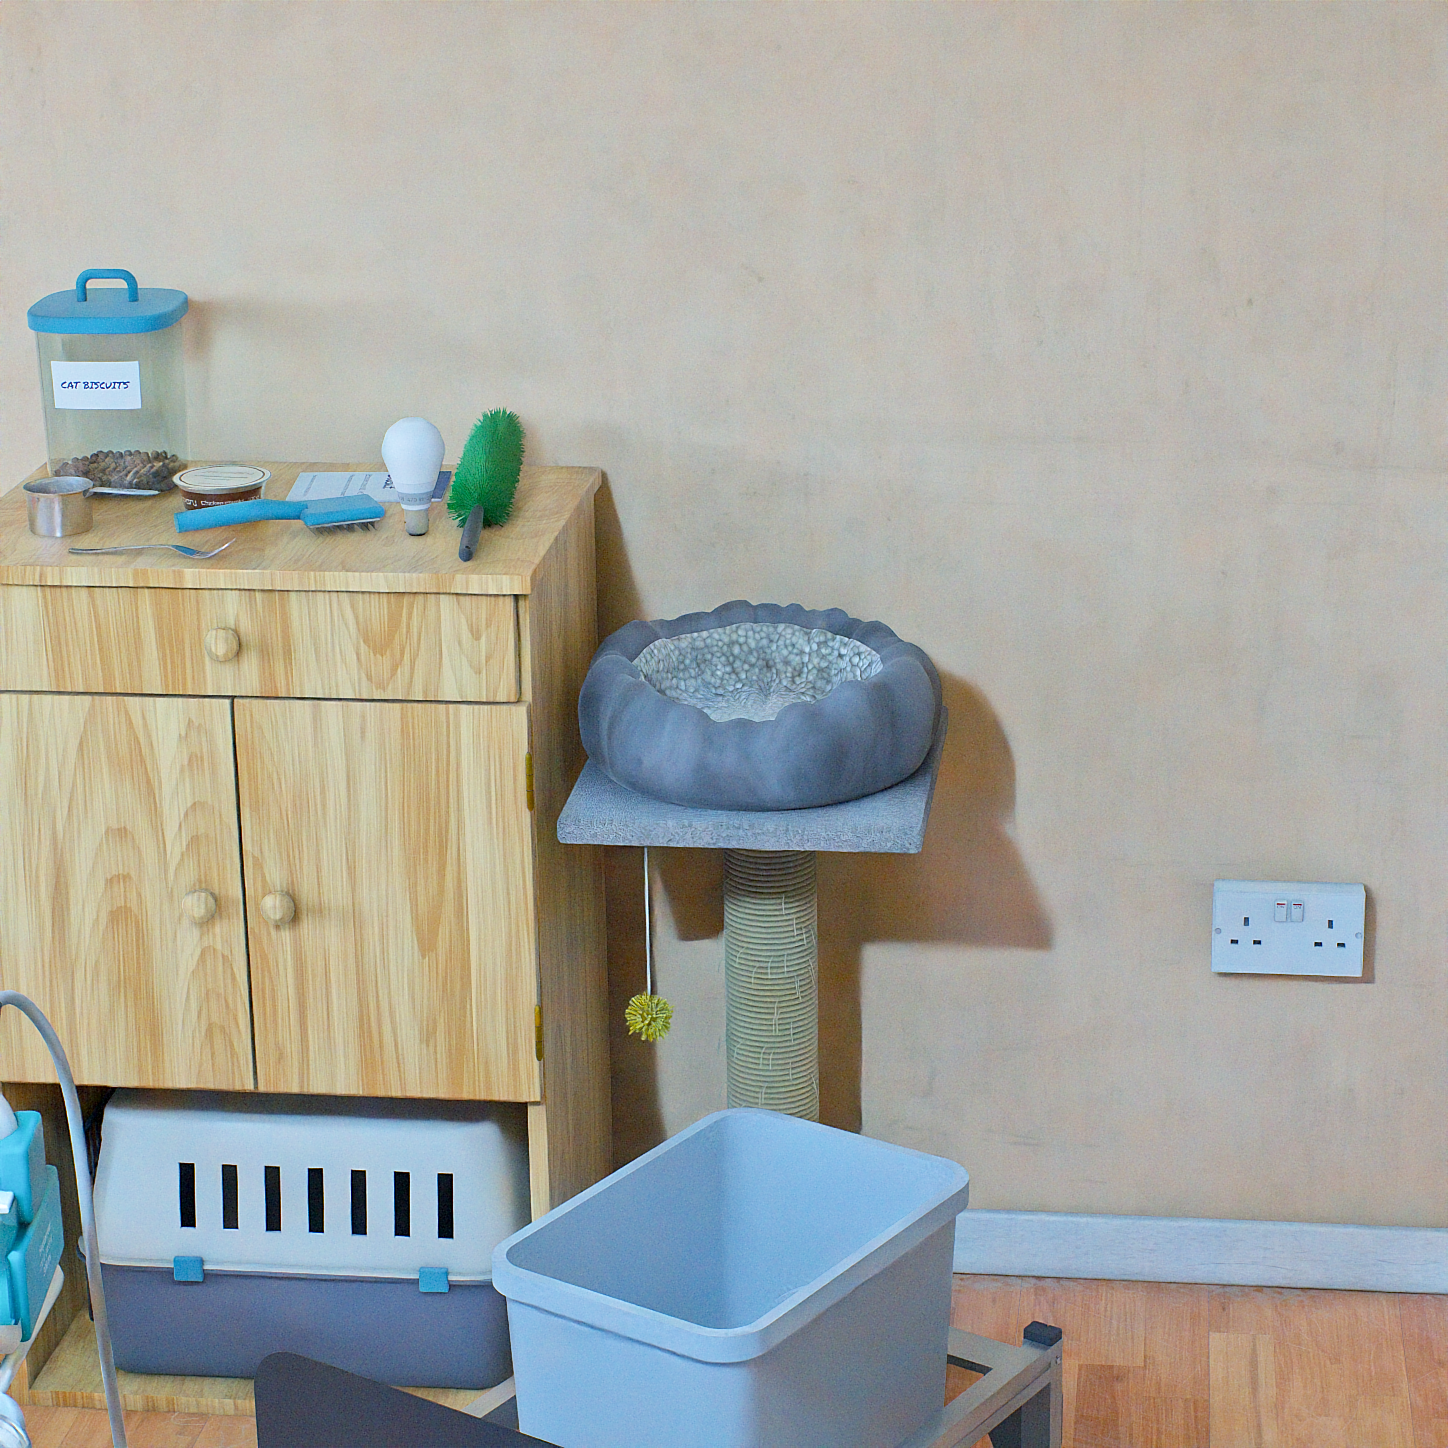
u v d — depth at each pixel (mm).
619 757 3215
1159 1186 3640
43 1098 3472
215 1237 3402
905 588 3473
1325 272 3324
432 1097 3293
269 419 3501
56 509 3227
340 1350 3428
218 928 3245
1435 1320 3572
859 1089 3649
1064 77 3297
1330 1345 3526
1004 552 3449
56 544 3213
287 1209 3388
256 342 3477
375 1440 2418
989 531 3444
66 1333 3555
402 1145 3363
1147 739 3491
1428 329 3329
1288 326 3344
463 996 3236
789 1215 2830
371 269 3439
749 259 3389
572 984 3409
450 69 3368
